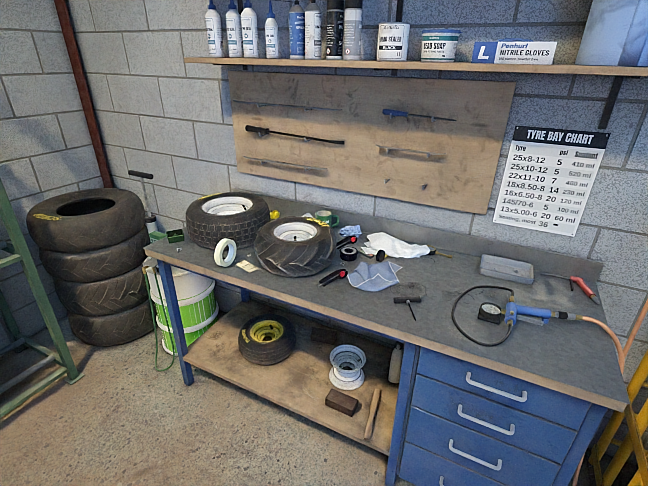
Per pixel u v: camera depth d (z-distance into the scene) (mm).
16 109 2109
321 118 1719
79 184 2512
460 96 1420
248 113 1891
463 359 1134
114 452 1743
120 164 2556
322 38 1586
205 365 1938
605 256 1427
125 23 2042
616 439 1651
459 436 1295
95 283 2139
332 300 1337
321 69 1642
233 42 1646
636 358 1524
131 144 2420
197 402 1997
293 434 1836
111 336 2299
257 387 1815
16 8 2013
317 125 1742
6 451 1741
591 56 1070
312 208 1944
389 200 1745
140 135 2347
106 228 2015
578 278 1448
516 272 1514
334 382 1838
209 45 1684
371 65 1303
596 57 1058
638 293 1426
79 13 2169
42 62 2173
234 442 1795
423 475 1463
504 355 1102
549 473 1184
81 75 2307
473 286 1429
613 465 1486
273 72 1741
